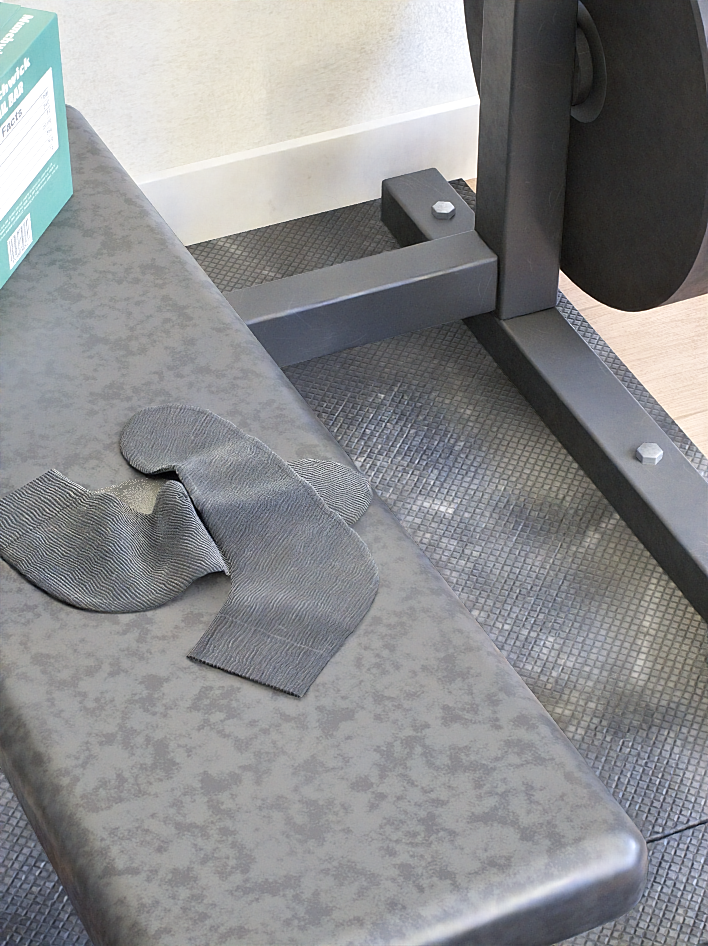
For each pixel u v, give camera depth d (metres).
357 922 1.148
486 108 2.065
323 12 2.269
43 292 1.543
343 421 2.135
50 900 1.716
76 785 1.216
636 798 1.790
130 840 1.187
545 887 1.172
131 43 2.202
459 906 1.158
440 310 2.131
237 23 2.237
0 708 1.266
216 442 1.421
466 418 2.138
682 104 1.899
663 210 1.976
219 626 1.299
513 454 2.099
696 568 1.921
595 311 2.275
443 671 1.278
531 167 2.067
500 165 2.069
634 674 1.890
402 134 2.378
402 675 1.276
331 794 1.211
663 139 1.944
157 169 2.299
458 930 1.155
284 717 1.252
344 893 1.161
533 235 2.116
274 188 2.353
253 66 2.273
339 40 2.296
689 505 1.970
